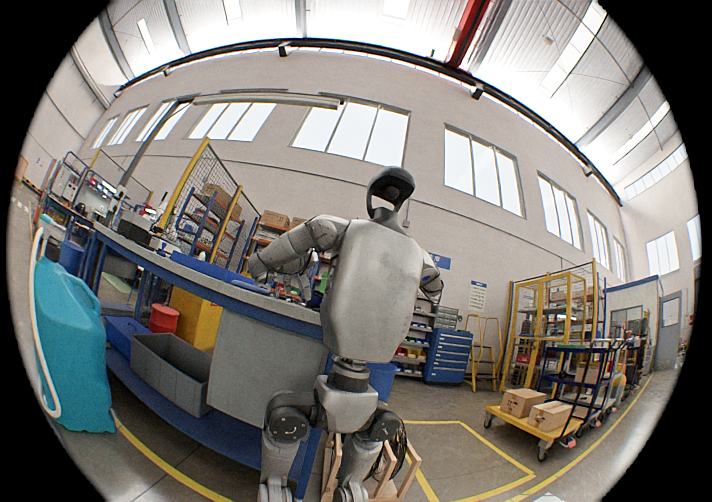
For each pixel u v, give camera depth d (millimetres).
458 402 2121
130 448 249
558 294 2616
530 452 743
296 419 332
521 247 4168
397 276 434
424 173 4402
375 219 464
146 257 662
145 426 449
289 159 4240
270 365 685
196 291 686
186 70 5484
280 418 322
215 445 532
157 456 333
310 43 5263
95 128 4654
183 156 4112
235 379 654
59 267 233
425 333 3540
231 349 684
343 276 403
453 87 5651
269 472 314
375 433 388
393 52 5472
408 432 1334
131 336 688
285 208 3941
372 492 584
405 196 559
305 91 4919
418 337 3515
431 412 1791
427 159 4522
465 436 1231
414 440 1203
